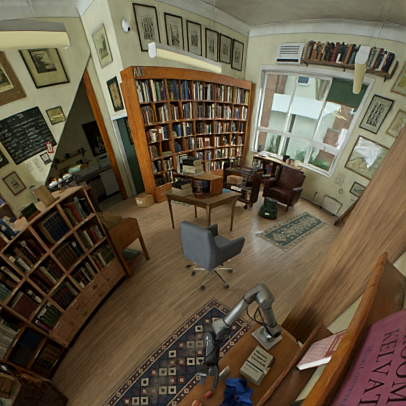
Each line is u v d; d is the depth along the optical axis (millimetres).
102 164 2455
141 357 2017
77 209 1021
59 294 1486
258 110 1553
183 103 1109
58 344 1957
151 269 2349
